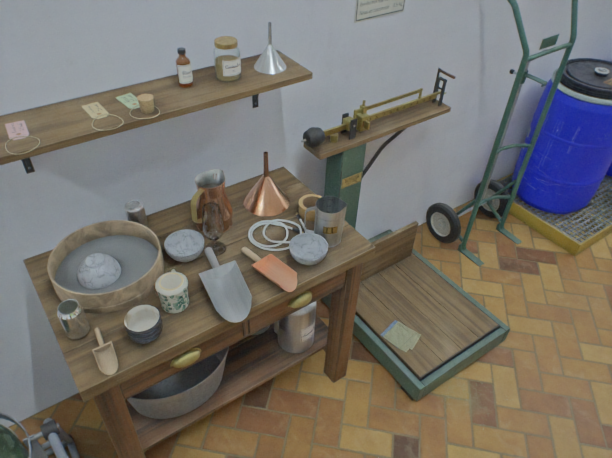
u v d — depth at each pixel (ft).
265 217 6.380
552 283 9.442
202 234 6.110
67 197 5.651
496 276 9.526
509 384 7.841
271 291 5.479
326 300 8.716
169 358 4.994
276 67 5.644
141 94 4.893
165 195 6.397
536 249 10.117
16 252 5.675
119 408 5.117
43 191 5.454
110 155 5.661
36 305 6.223
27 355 6.579
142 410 6.372
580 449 7.131
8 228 5.465
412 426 7.282
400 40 7.232
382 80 7.480
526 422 7.391
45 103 4.963
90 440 6.988
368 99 7.536
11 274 5.793
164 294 5.003
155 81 5.406
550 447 7.130
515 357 8.210
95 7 4.741
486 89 9.153
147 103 4.828
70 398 7.440
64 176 5.493
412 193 9.695
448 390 7.727
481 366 8.061
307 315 6.841
